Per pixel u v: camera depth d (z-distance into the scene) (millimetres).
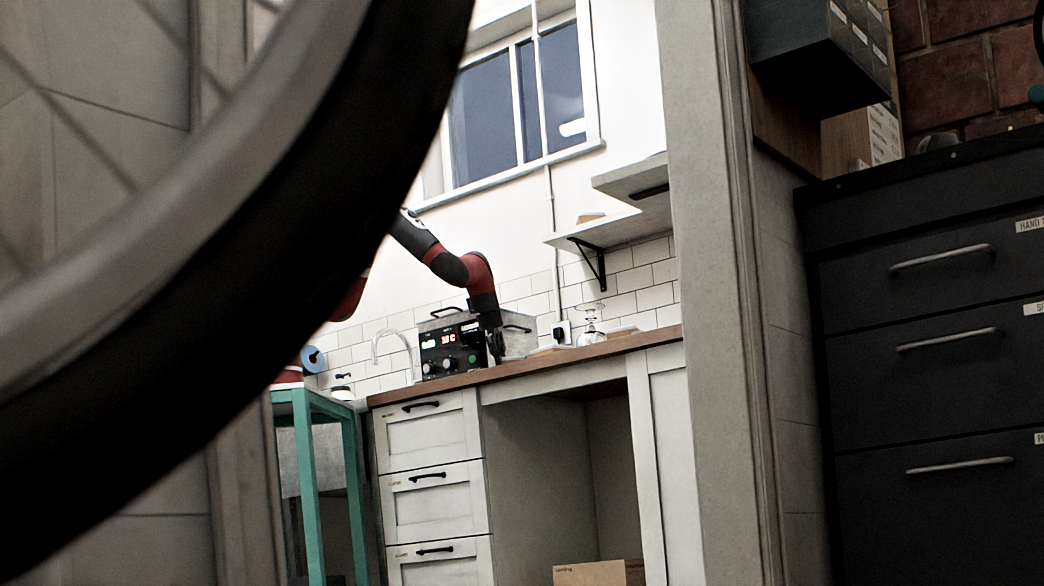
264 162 315
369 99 339
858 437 1840
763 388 1689
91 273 274
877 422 1820
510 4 3690
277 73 321
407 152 350
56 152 721
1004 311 1697
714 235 1670
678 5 1676
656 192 1913
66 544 271
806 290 1902
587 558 3562
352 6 340
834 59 1714
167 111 804
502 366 3047
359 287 3219
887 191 1784
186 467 814
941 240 1742
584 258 3605
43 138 712
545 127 3643
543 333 3706
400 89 346
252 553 846
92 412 267
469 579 3207
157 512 790
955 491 1757
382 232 345
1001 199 1686
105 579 749
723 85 1653
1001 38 2297
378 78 342
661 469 2822
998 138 1673
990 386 1716
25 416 256
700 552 2776
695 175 1681
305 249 317
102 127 753
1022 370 1688
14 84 724
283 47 324
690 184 1686
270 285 308
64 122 727
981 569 1743
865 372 1826
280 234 313
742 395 1663
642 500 2851
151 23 791
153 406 280
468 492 3185
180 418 286
